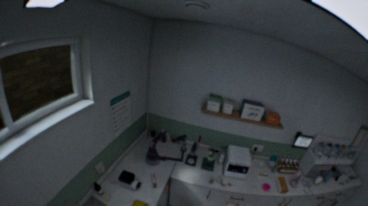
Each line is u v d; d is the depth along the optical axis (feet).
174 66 5.020
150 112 5.915
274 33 3.345
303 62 3.988
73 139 2.220
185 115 5.596
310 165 4.307
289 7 1.399
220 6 2.286
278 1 1.361
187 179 4.189
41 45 1.349
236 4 1.980
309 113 4.489
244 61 4.471
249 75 4.587
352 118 3.957
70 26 1.655
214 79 4.886
